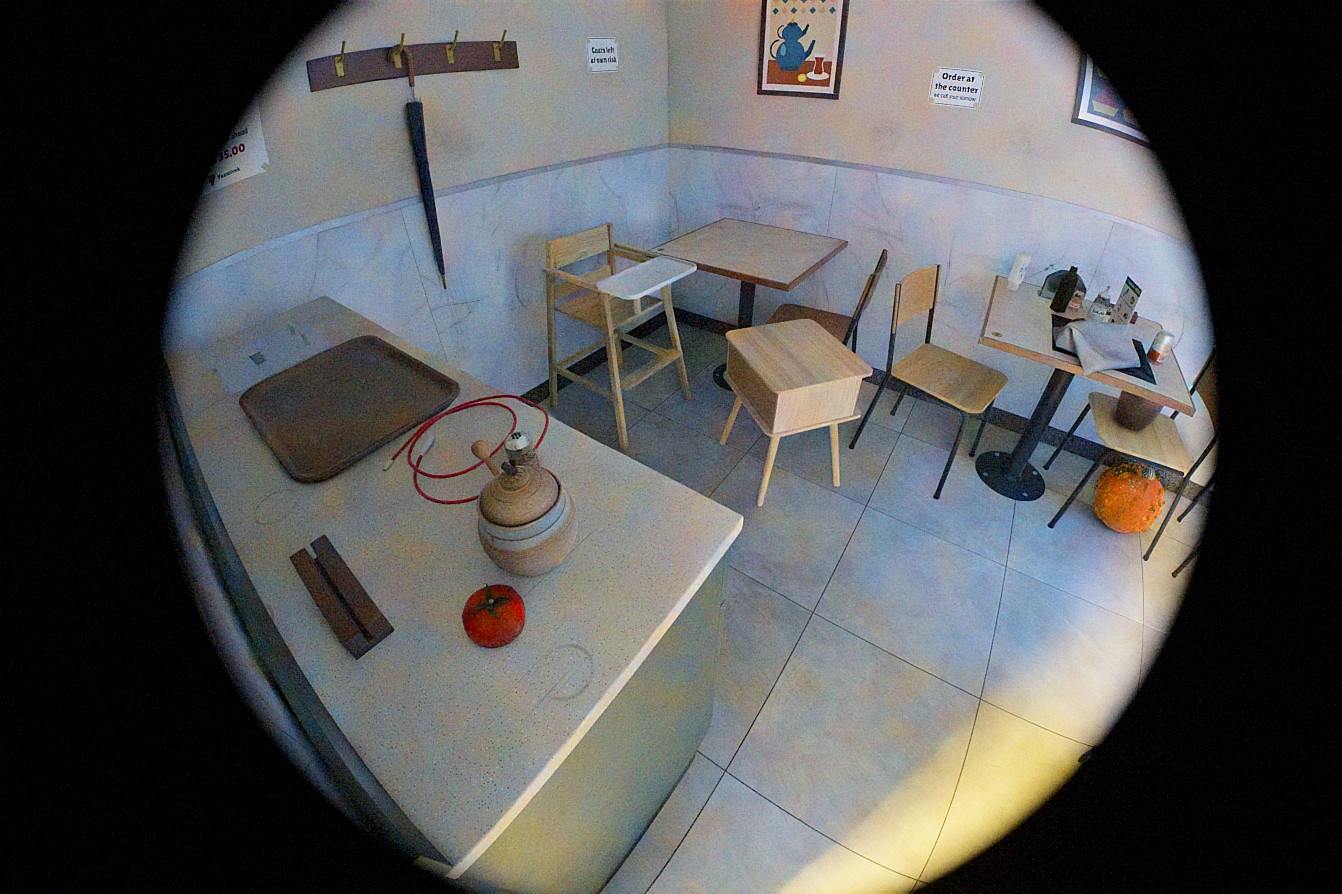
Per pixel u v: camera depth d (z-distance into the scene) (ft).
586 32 6.080
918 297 6.128
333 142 4.146
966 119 5.657
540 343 7.555
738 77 7.091
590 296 7.079
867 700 4.143
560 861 1.833
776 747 3.841
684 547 1.976
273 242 4.006
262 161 3.642
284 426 2.569
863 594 5.066
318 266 4.479
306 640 1.569
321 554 1.752
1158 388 4.042
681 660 2.196
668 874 3.059
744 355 5.538
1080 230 5.488
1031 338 4.802
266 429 2.515
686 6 6.906
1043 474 6.530
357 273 4.853
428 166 4.910
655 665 1.892
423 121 4.676
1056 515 5.613
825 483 6.450
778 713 4.080
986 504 6.094
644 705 1.970
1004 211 5.949
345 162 4.323
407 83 4.506
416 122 4.601
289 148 3.817
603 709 1.518
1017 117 5.291
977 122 5.599
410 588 1.788
